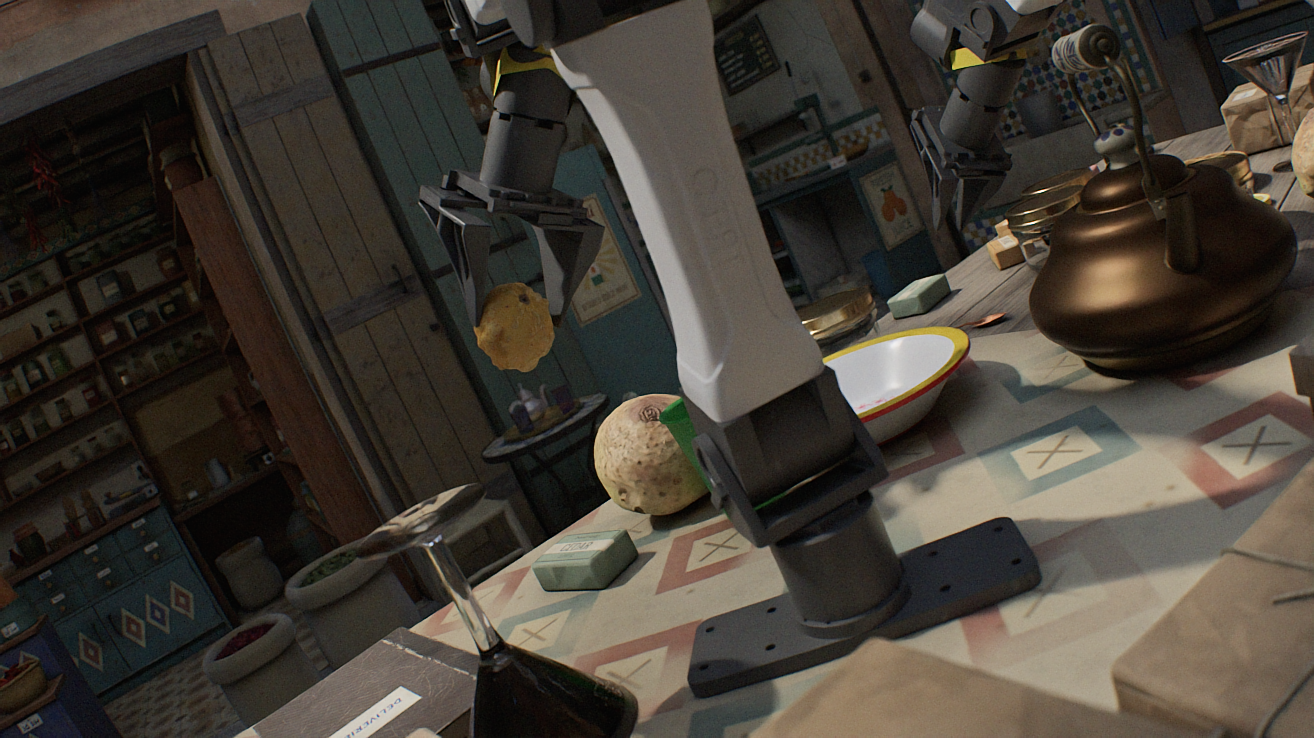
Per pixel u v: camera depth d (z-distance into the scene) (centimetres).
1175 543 35.6
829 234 548.7
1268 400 42.4
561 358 318.8
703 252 37.1
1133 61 361.8
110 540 365.3
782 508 43.1
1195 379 49.9
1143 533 37.8
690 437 60.4
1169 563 34.5
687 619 52.4
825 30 482.0
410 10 299.0
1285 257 47.5
